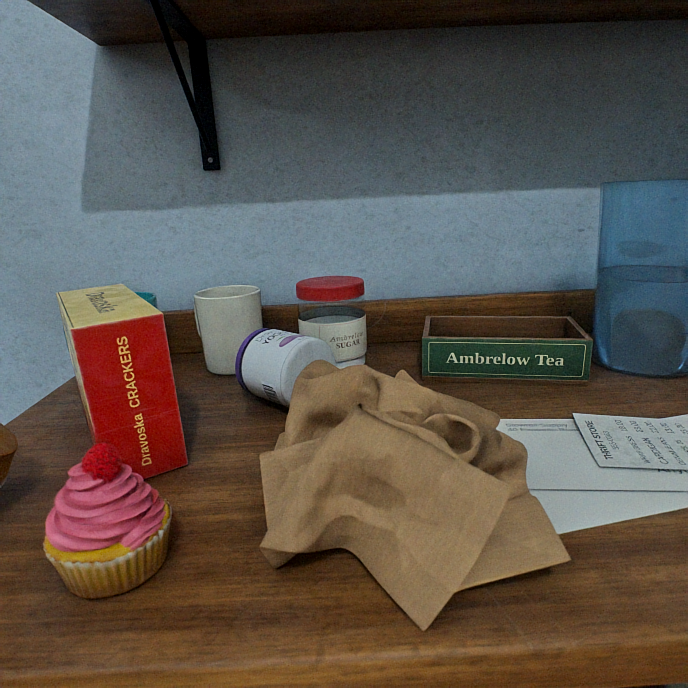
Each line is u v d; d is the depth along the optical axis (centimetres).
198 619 23.6
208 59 57.7
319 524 25.4
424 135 60.8
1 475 31.7
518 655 21.3
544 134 61.0
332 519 26.2
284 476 29.8
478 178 62.5
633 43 57.9
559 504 30.7
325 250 65.0
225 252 64.8
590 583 24.5
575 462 35.0
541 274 66.5
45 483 36.0
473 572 24.2
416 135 60.8
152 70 57.9
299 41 57.3
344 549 27.9
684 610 22.6
